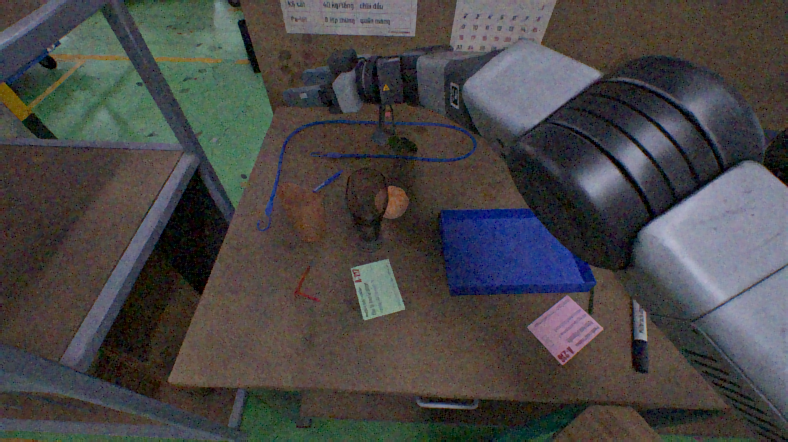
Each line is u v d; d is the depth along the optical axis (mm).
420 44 814
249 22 790
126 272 620
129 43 618
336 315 589
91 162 792
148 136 2138
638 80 184
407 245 677
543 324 580
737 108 164
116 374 976
